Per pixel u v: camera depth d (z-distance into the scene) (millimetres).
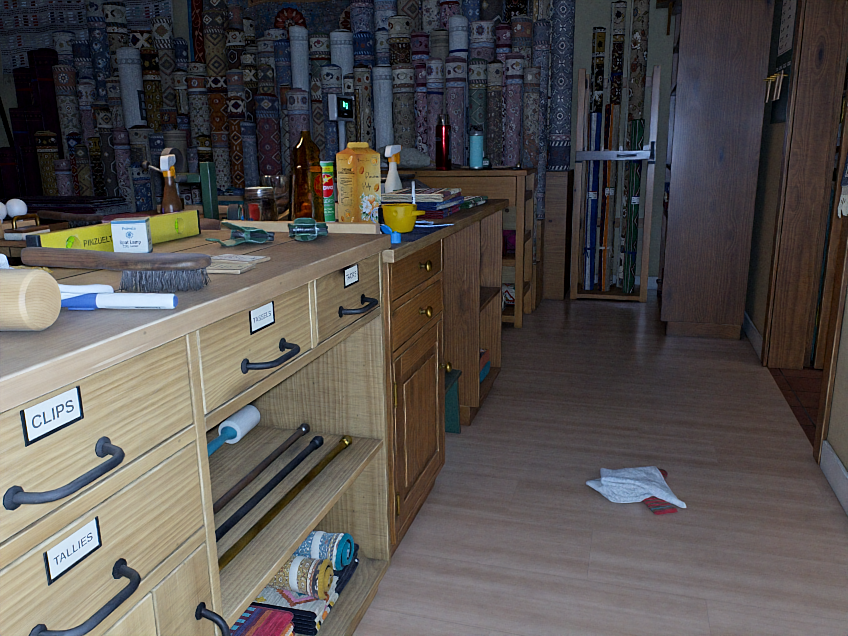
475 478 2246
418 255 1785
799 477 2220
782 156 3136
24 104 5833
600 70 4686
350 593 1517
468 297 2544
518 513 2030
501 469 2306
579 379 3172
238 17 5189
